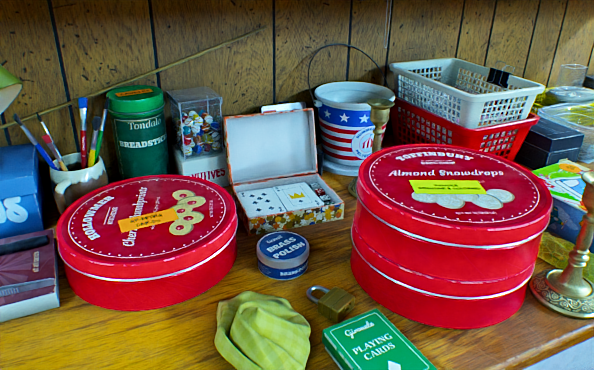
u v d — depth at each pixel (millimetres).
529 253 551
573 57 1331
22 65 768
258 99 970
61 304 596
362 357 493
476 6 1113
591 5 1278
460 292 544
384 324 537
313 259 690
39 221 736
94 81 823
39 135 820
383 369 480
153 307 589
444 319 566
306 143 884
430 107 938
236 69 924
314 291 627
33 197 717
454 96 863
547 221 562
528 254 551
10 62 759
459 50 1144
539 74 1299
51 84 797
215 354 528
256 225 738
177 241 602
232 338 508
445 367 518
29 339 543
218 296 615
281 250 653
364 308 599
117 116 784
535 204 559
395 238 555
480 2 1113
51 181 752
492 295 549
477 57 1178
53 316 577
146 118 790
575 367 705
